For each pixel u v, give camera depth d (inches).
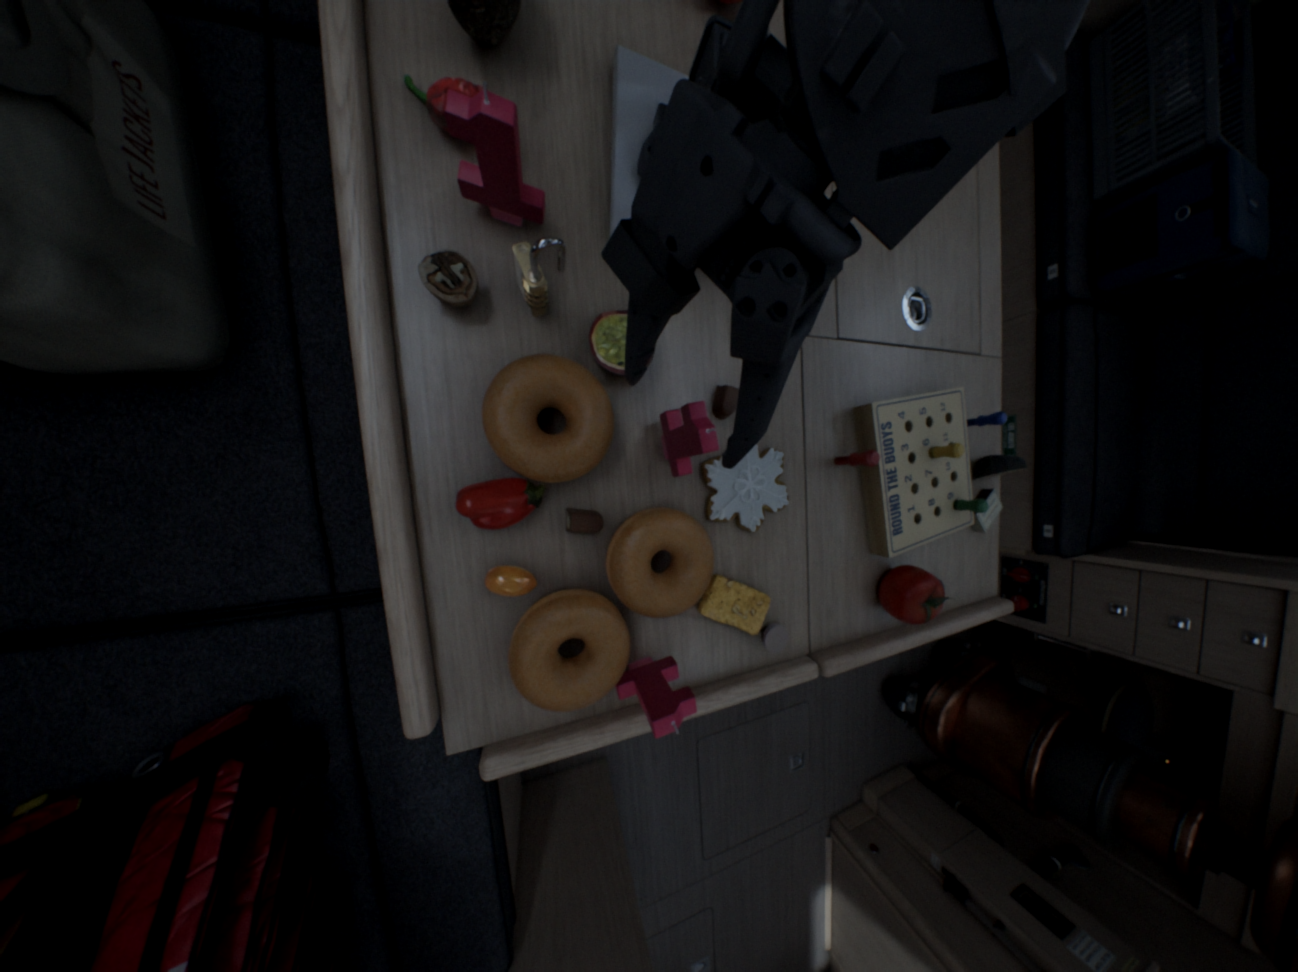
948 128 2.92
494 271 9.90
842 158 3.18
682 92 3.37
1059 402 41.60
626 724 11.36
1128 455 45.63
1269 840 32.77
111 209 10.96
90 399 13.69
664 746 44.04
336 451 16.88
